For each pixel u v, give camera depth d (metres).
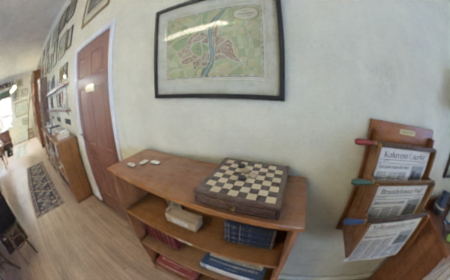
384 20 0.382
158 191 0.643
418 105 0.405
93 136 1.497
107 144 1.373
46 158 2.853
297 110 0.693
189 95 0.851
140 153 1.009
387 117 0.515
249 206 0.510
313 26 0.559
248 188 0.588
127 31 0.938
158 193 0.641
